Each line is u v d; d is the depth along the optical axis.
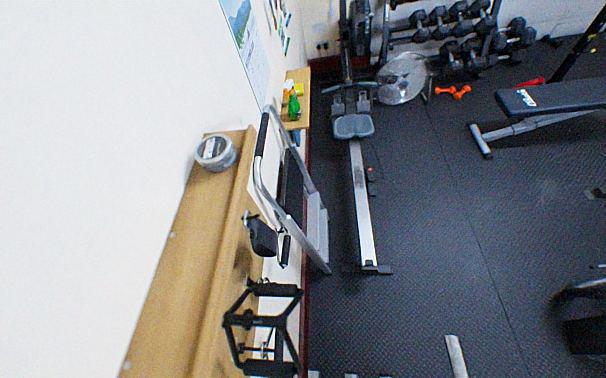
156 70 0.396
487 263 1.564
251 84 0.844
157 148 0.387
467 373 0.831
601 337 1.118
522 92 1.751
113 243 0.302
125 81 0.335
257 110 0.905
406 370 1.347
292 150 1.242
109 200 0.300
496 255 1.580
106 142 0.302
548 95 1.689
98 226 0.284
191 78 0.494
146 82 0.373
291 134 1.567
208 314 0.302
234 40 0.721
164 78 0.414
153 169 0.375
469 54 2.470
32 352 0.217
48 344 0.229
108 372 0.284
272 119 1.114
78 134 0.269
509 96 1.756
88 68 0.285
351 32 2.206
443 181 1.946
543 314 1.369
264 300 0.842
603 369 1.207
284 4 1.618
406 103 2.519
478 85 2.465
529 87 1.765
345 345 1.464
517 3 2.414
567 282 1.430
